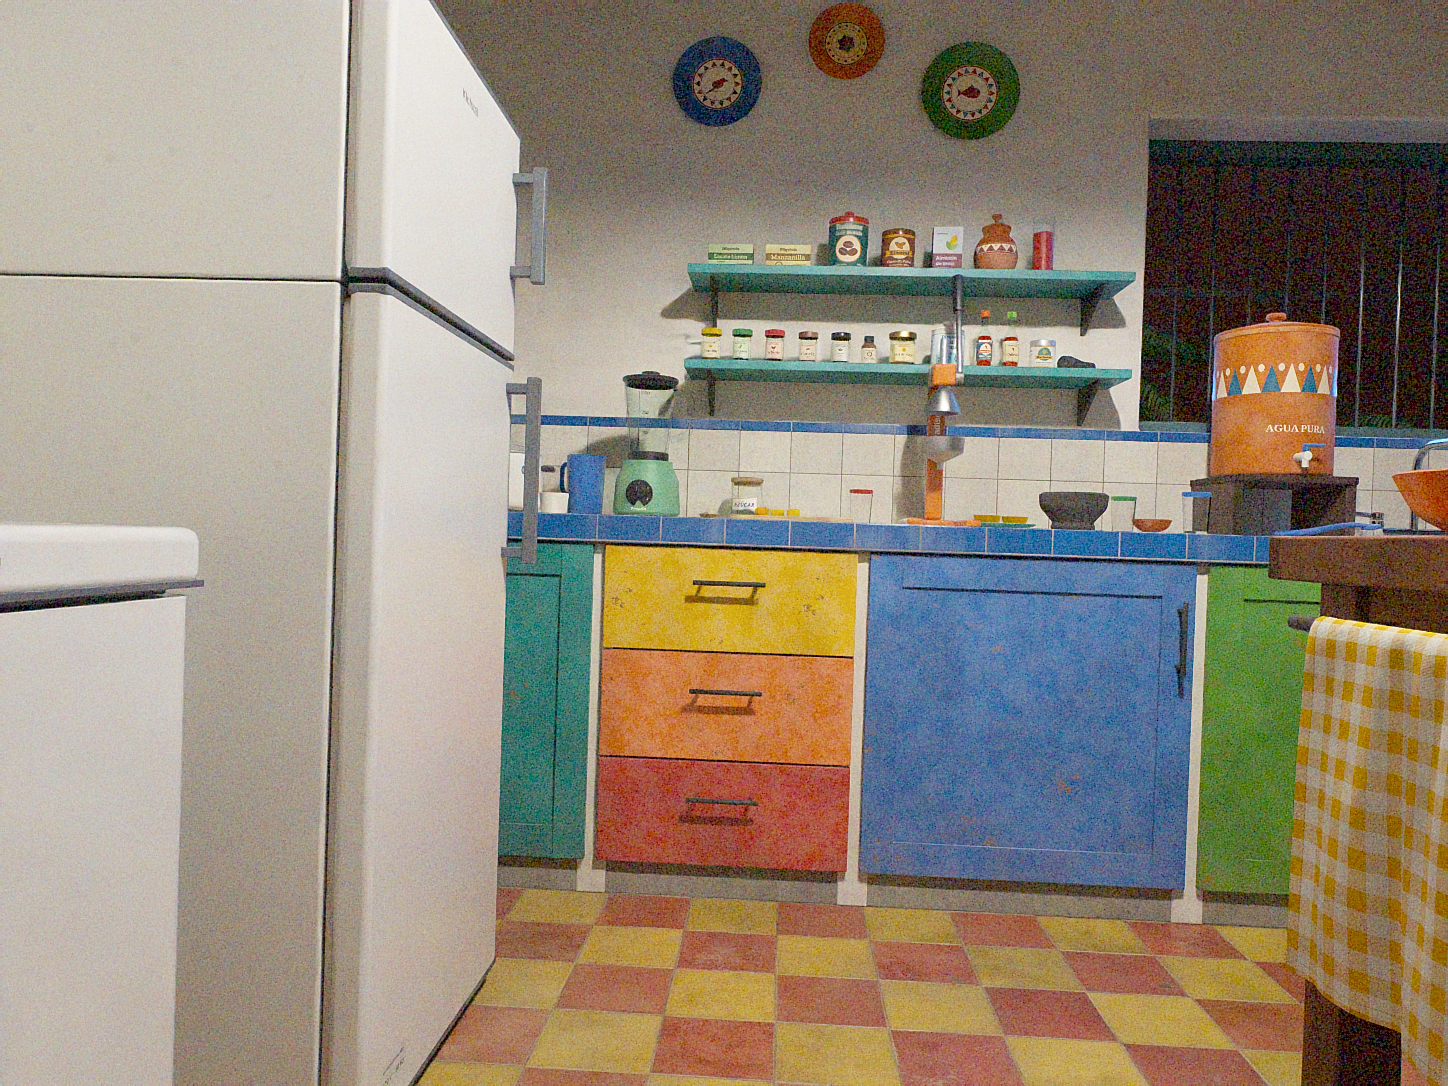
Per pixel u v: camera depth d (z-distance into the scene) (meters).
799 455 2.993
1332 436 2.614
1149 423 3.101
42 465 1.331
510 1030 1.754
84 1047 0.851
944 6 2.965
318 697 1.314
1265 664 2.335
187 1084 1.329
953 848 2.371
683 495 3.013
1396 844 0.872
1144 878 2.347
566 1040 1.726
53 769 0.803
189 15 1.315
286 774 1.317
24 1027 0.781
